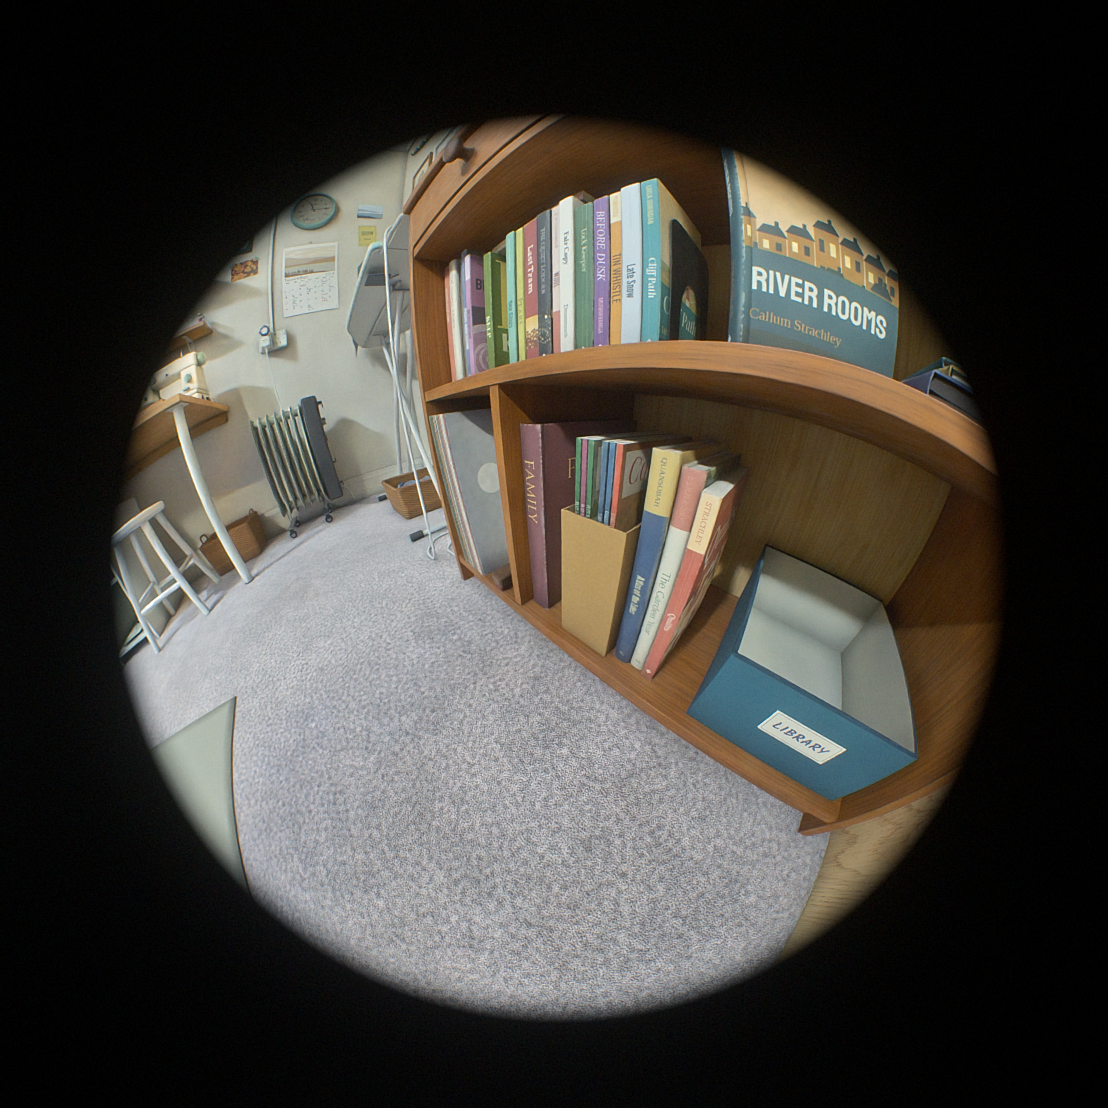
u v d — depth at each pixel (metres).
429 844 0.194
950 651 0.079
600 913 0.139
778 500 0.328
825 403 0.096
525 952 0.099
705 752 0.284
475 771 0.280
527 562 0.404
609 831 0.219
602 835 0.216
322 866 0.127
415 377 1.109
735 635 0.235
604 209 0.108
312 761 0.241
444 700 0.365
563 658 0.438
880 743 0.097
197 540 0.583
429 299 0.285
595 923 0.129
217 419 0.490
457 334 0.321
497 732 0.328
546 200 0.141
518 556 0.383
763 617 0.391
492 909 0.140
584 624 0.350
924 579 0.151
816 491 0.277
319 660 0.397
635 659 0.327
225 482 0.643
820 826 0.135
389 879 0.145
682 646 0.359
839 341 0.078
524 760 0.296
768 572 0.371
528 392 0.274
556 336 0.221
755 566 0.376
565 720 0.345
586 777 0.277
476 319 0.288
